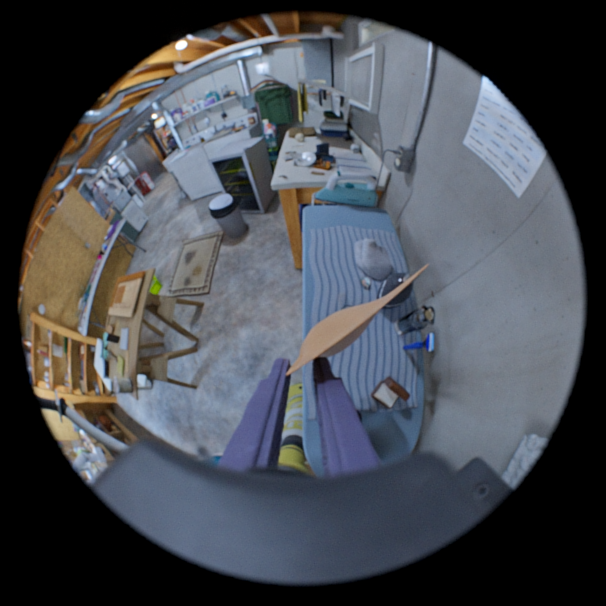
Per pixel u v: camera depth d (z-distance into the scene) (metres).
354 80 0.421
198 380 1.227
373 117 0.503
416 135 0.285
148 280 0.787
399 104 0.263
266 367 1.253
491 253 0.186
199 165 1.585
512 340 0.127
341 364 0.405
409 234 0.549
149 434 0.951
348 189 0.564
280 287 1.482
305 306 0.467
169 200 2.429
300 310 1.398
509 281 0.142
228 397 1.172
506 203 0.104
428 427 0.340
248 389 1.194
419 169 0.369
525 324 0.096
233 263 1.616
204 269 1.621
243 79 0.693
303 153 0.752
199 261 1.669
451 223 0.305
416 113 0.222
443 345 0.371
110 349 0.632
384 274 0.470
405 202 0.527
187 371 1.257
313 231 0.555
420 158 0.338
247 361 1.276
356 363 0.402
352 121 0.813
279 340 1.323
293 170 0.728
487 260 0.202
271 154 1.664
